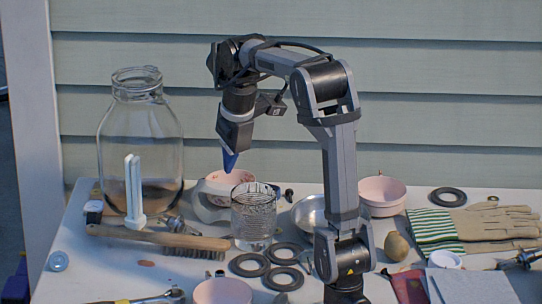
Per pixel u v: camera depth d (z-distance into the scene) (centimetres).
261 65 195.2
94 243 217.6
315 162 242.8
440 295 198.3
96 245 217.0
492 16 226.2
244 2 227.1
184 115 238.8
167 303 200.3
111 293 203.7
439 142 238.8
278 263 211.5
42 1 227.0
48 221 250.4
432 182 243.4
